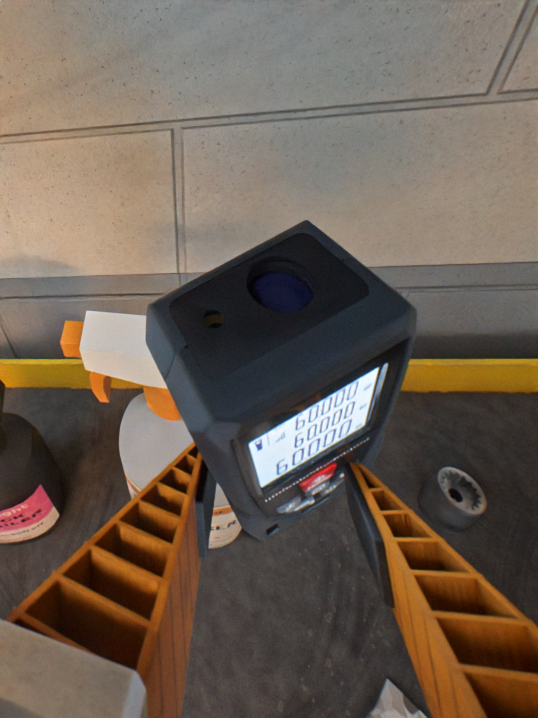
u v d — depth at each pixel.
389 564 0.082
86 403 0.428
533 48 0.238
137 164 0.309
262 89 0.266
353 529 0.319
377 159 0.290
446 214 0.313
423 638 0.066
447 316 0.381
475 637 0.063
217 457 0.076
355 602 0.288
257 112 0.276
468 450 0.350
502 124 0.267
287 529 0.325
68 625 0.069
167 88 0.271
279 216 0.328
